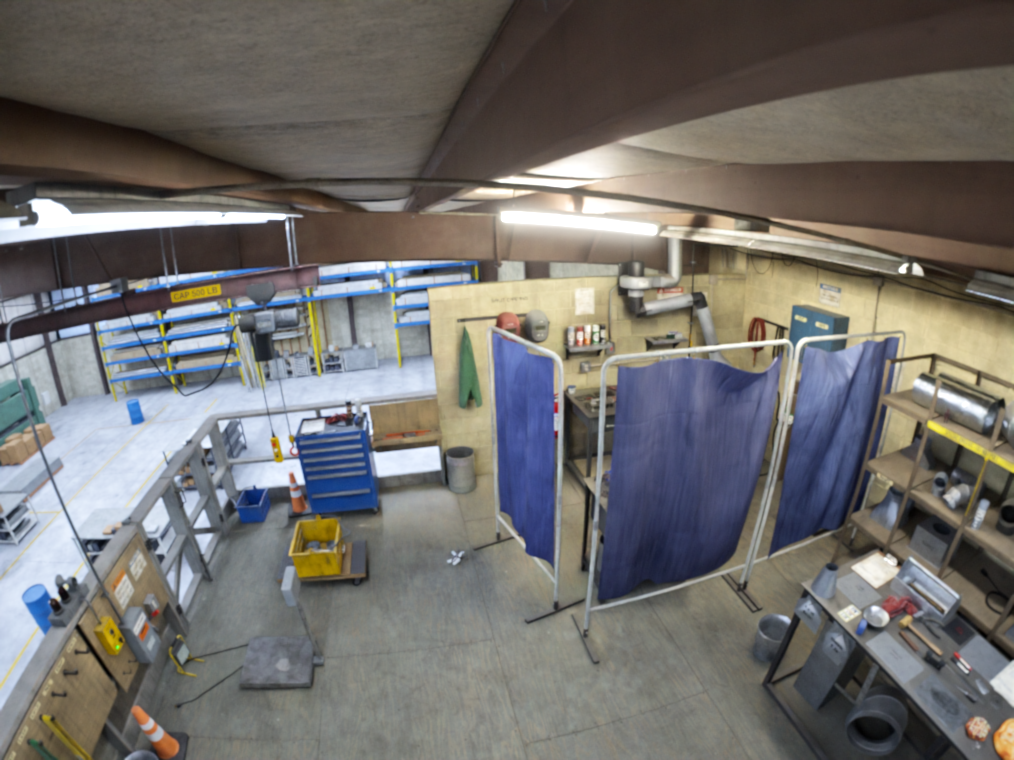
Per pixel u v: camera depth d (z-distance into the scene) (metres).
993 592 1.931
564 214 3.145
